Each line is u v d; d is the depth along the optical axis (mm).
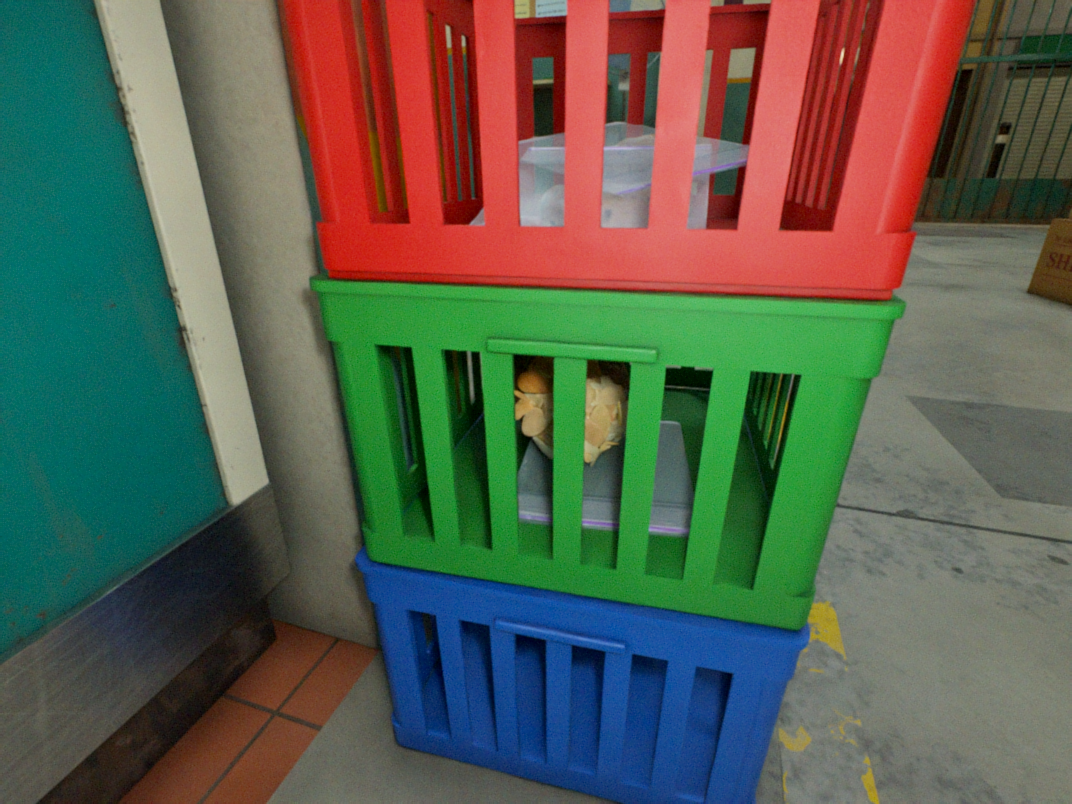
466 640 570
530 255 271
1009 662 549
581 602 352
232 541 455
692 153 238
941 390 1223
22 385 310
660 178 245
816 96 421
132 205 356
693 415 604
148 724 446
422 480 467
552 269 272
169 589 405
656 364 277
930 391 1218
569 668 378
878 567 681
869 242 237
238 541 461
